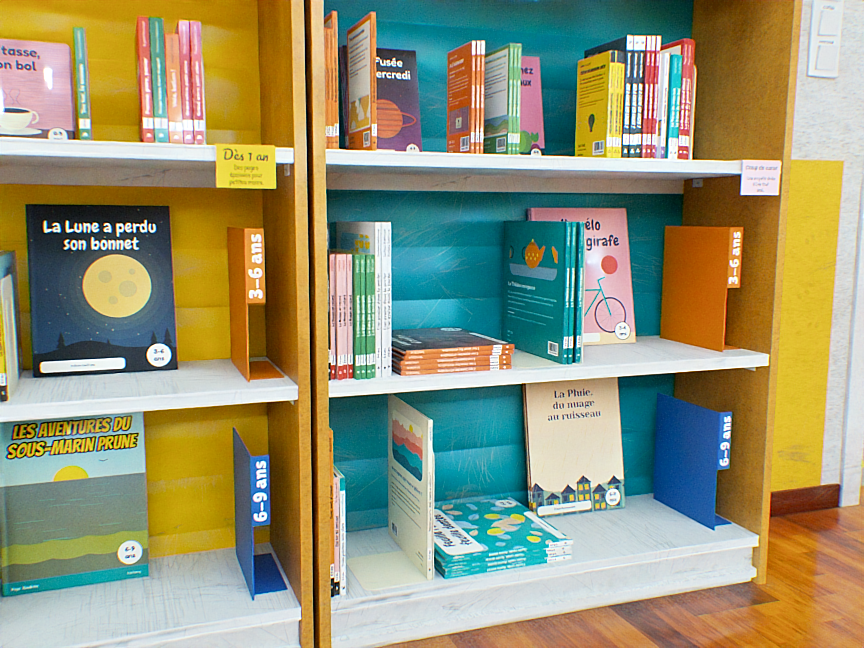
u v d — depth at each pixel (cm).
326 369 131.6
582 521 173.6
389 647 142.9
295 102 124.6
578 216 172.6
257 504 135.7
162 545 154.9
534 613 151.3
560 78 170.4
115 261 141.3
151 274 143.0
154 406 123.7
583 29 170.8
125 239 142.1
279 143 135.8
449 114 146.3
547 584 153.1
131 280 141.9
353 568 149.8
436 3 159.5
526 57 163.6
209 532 157.6
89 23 139.7
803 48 192.2
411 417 149.4
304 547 134.1
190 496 155.5
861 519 204.8
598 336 172.3
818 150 197.5
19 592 140.0
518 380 144.1
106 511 145.0
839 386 209.3
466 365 142.5
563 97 171.2
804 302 202.0
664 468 183.4
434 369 140.4
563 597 154.6
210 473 156.2
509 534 156.7
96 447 144.9
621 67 145.5
